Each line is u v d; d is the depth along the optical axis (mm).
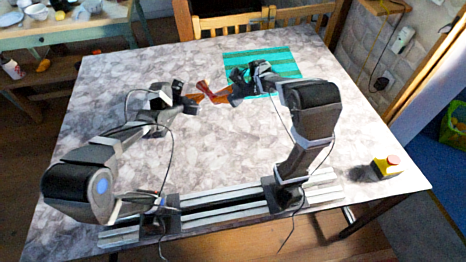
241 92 800
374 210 1055
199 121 1017
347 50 1581
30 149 1945
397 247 1378
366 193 792
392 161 770
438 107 1386
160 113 610
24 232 1546
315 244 1411
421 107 1358
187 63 1261
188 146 943
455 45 959
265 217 763
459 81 1219
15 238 1527
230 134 967
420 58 1062
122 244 730
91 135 1003
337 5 1454
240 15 1417
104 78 1223
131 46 1874
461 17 870
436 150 1740
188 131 988
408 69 1134
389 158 777
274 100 1067
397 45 1122
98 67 1282
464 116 1795
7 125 2119
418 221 1456
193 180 854
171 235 745
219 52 1304
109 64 1292
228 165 882
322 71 1166
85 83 1208
